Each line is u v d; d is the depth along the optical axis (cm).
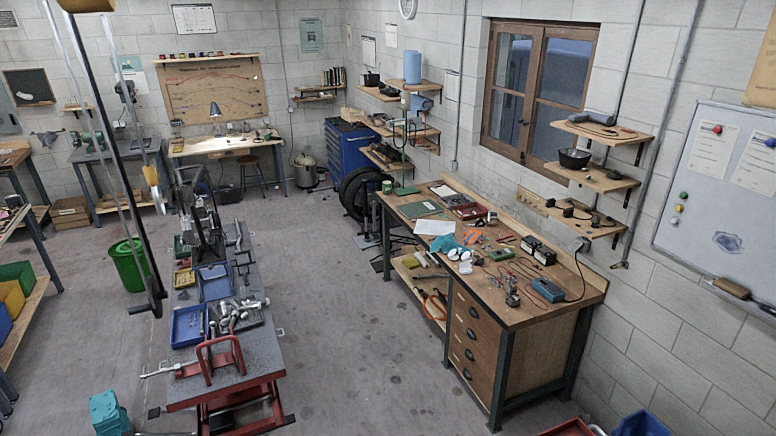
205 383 222.7
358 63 519.4
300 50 547.4
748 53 149.9
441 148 369.2
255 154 582.6
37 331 341.1
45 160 491.7
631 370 225.7
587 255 238.2
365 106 526.8
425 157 401.3
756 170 153.4
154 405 276.5
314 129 599.6
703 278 180.5
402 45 399.2
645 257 204.3
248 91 542.2
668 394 207.7
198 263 272.5
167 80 502.3
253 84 540.9
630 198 205.5
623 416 237.3
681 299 191.6
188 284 297.1
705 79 164.4
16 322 324.2
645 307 209.9
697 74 166.7
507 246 273.5
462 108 326.0
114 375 299.4
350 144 483.1
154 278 128.5
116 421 233.5
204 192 543.9
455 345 280.5
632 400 229.1
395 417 265.1
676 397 203.9
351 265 416.1
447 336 288.7
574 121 207.1
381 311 354.5
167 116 520.9
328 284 389.3
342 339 326.4
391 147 446.7
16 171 485.4
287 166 607.7
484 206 321.3
